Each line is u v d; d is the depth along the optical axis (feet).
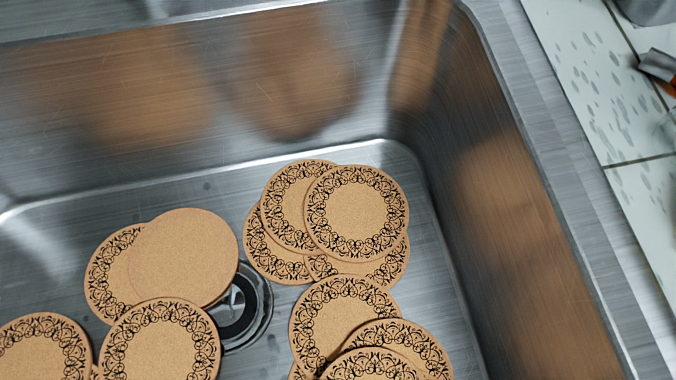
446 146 1.513
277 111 1.566
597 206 1.010
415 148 1.748
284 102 1.537
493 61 1.169
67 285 1.569
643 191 1.037
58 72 1.259
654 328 0.911
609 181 1.045
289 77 1.450
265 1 1.228
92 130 1.461
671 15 1.174
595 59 1.178
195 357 1.446
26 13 1.201
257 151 1.721
